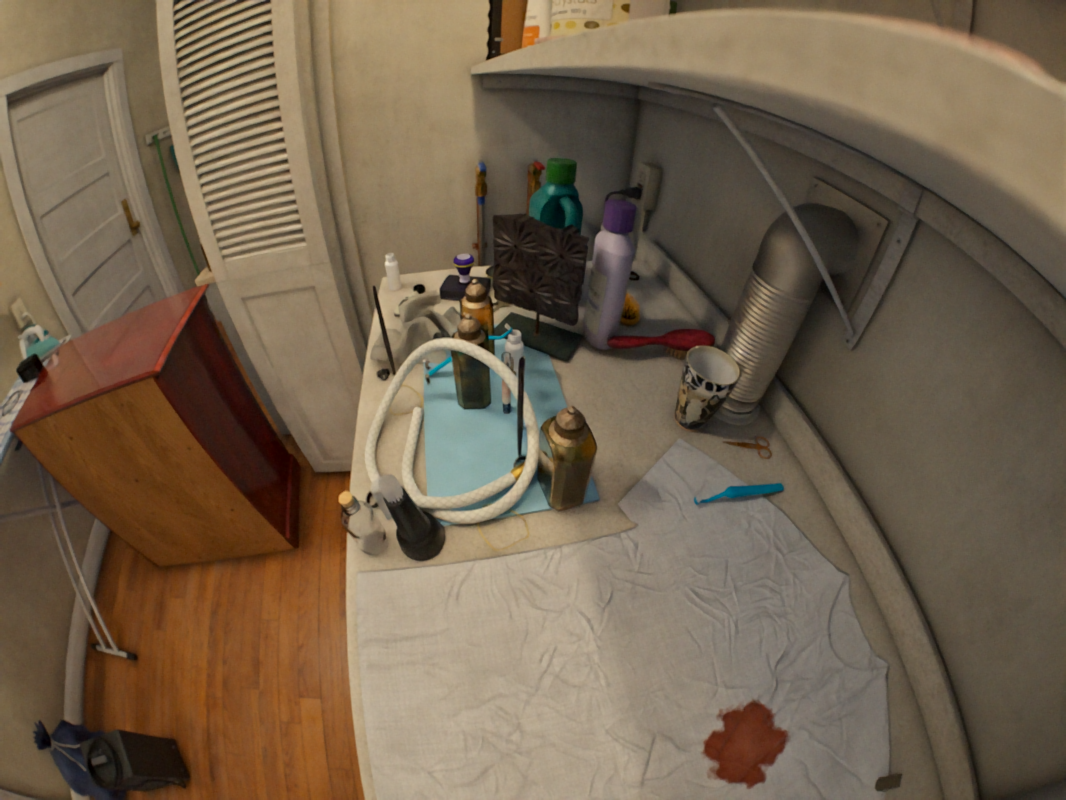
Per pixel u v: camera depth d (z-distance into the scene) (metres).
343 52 0.609
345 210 0.890
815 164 0.428
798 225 0.290
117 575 0.921
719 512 0.484
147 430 0.665
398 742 0.272
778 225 0.420
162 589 0.966
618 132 0.921
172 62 0.373
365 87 0.693
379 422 0.541
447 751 0.273
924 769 0.178
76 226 0.865
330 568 1.201
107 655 0.665
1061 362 0.140
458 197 0.973
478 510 0.455
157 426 0.674
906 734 0.229
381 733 0.275
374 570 0.407
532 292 0.649
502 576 0.415
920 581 0.320
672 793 0.244
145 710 0.600
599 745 0.287
